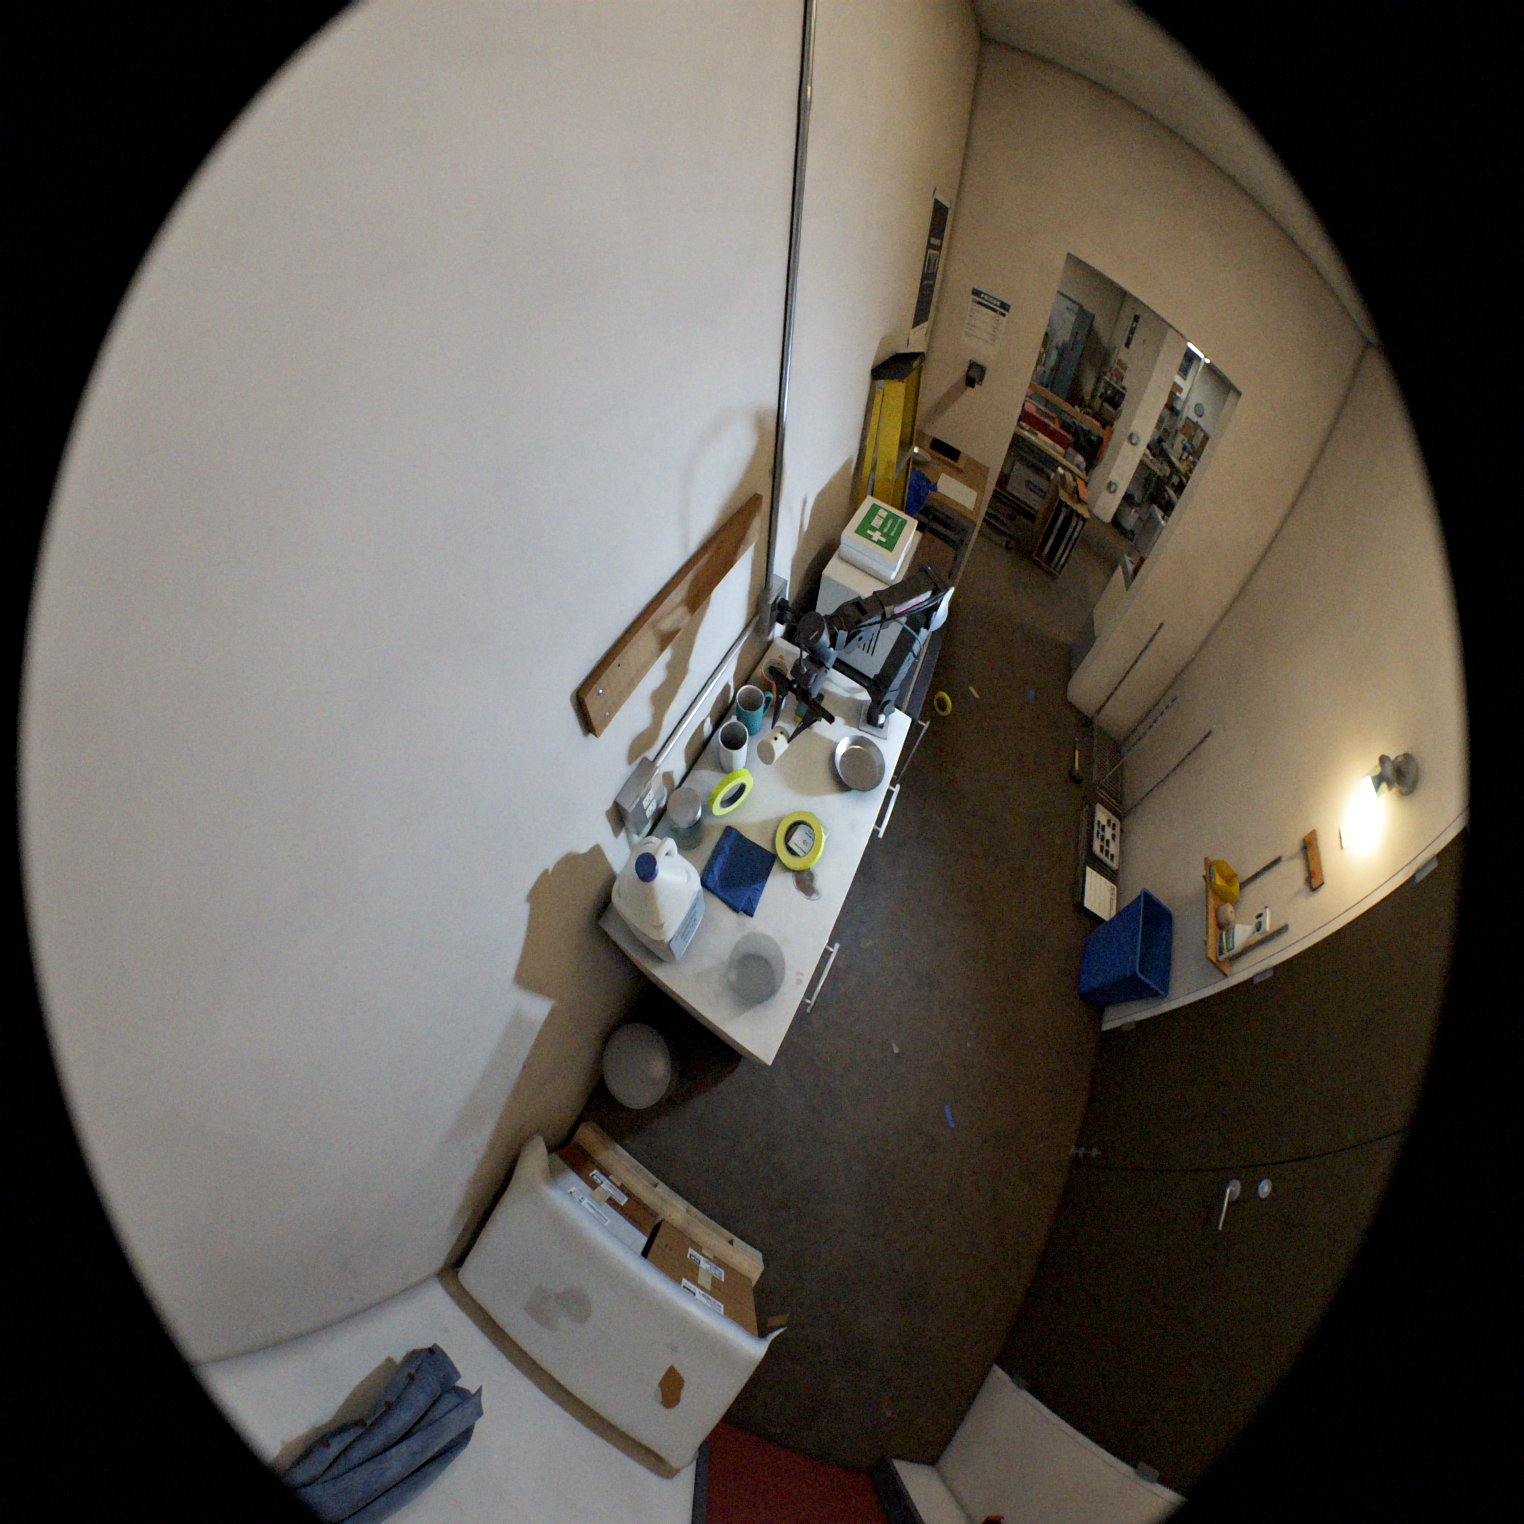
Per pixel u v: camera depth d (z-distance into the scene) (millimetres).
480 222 187
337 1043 350
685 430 580
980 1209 1323
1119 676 2174
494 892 603
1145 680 2039
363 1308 403
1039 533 3165
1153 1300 509
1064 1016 1681
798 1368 1046
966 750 2335
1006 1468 458
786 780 1169
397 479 255
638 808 885
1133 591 1853
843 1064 1642
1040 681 2624
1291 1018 509
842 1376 1017
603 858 919
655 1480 476
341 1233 356
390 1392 239
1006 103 618
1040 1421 529
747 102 279
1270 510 875
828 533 1501
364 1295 410
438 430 268
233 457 112
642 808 903
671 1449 546
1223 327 616
